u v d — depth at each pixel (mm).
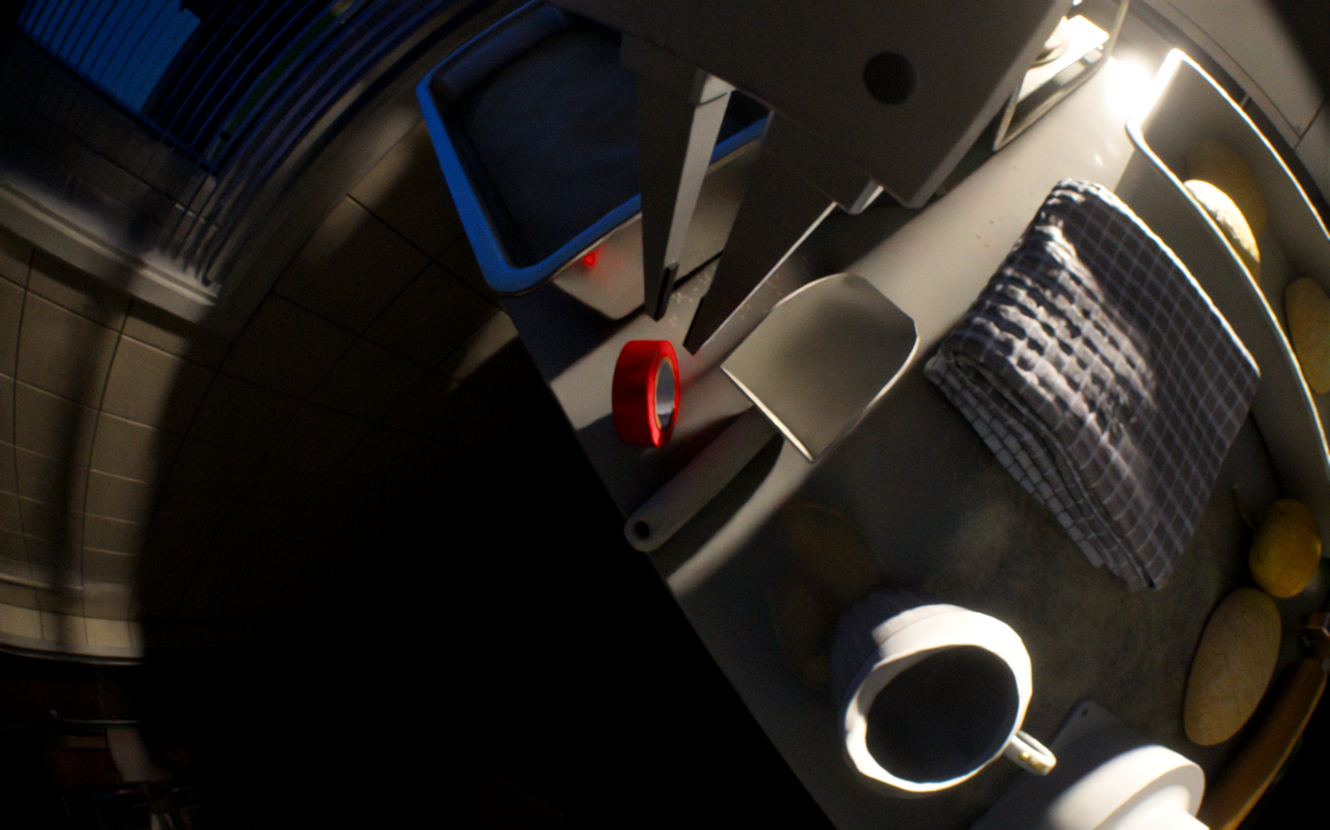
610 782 925
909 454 196
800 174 68
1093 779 73
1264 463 82
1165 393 101
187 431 524
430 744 1110
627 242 196
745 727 883
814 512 205
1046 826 74
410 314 706
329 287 559
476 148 281
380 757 1149
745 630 199
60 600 354
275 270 460
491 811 837
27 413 198
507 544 1223
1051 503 146
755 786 819
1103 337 117
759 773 829
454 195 209
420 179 524
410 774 1094
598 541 1141
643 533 223
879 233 231
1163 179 107
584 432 257
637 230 192
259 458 699
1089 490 119
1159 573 87
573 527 1174
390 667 1239
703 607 209
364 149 425
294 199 414
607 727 981
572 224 220
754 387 226
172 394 457
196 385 487
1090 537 127
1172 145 150
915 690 157
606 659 1041
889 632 121
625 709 984
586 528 1161
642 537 217
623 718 978
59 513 315
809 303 211
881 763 111
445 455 1132
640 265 219
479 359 914
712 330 133
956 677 142
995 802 117
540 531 1201
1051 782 95
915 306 214
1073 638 134
